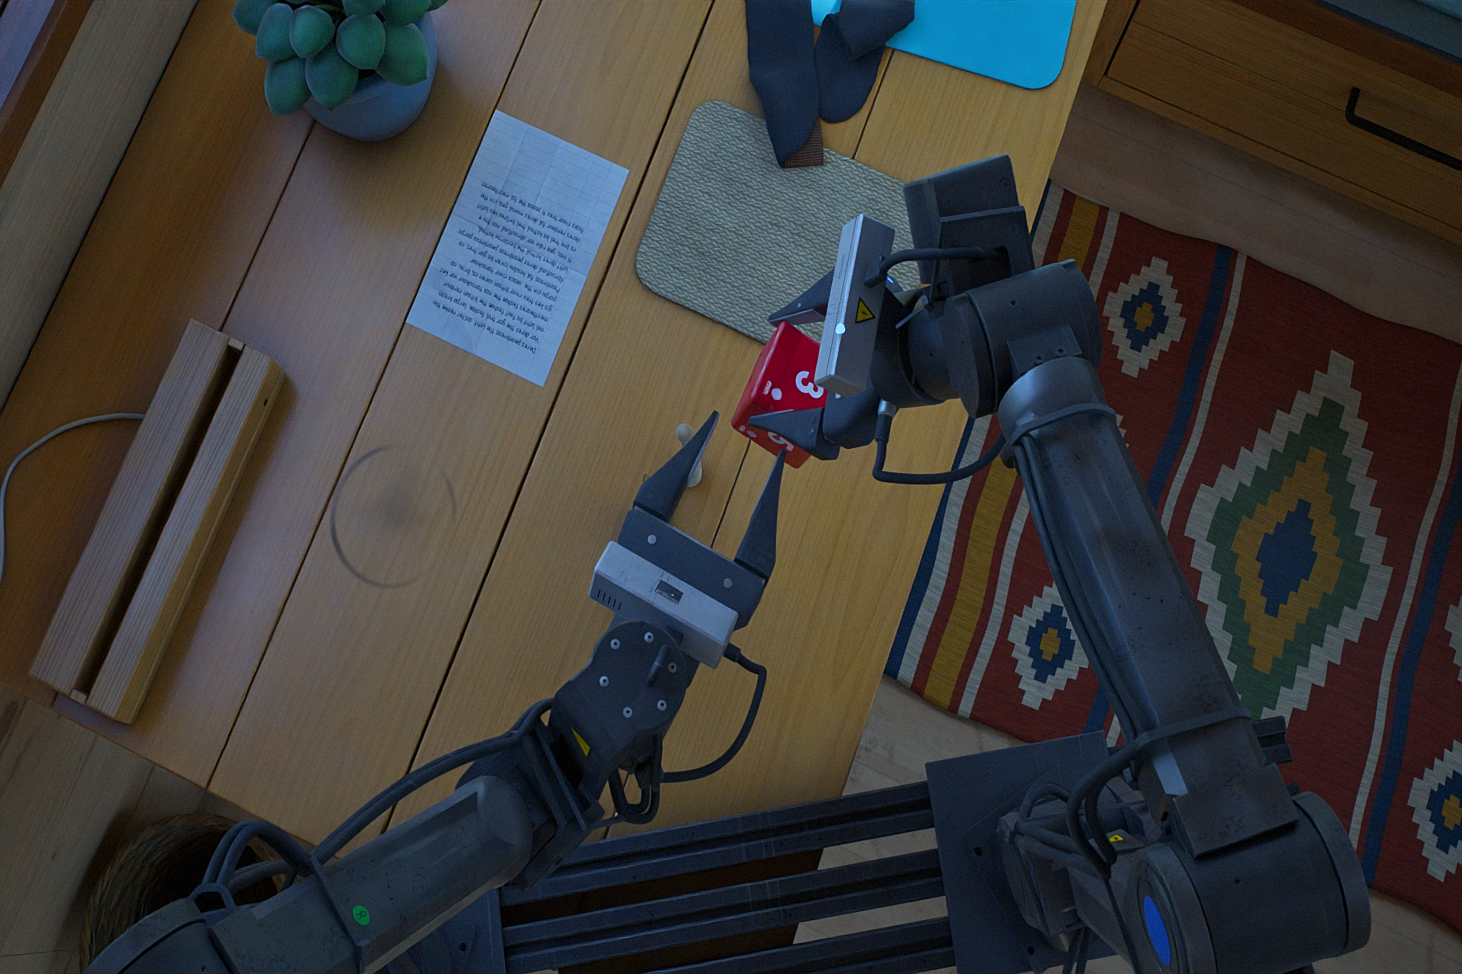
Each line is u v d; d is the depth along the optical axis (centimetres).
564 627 108.2
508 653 107.8
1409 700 181.0
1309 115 177.2
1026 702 180.9
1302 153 184.4
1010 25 118.3
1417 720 180.5
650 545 91.1
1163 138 197.6
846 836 101.9
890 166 115.9
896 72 117.6
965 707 180.8
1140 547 65.9
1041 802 93.6
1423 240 194.3
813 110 116.2
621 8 118.9
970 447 188.0
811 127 115.8
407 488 110.5
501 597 108.7
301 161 116.3
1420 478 187.0
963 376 74.8
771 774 105.9
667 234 114.5
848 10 117.5
